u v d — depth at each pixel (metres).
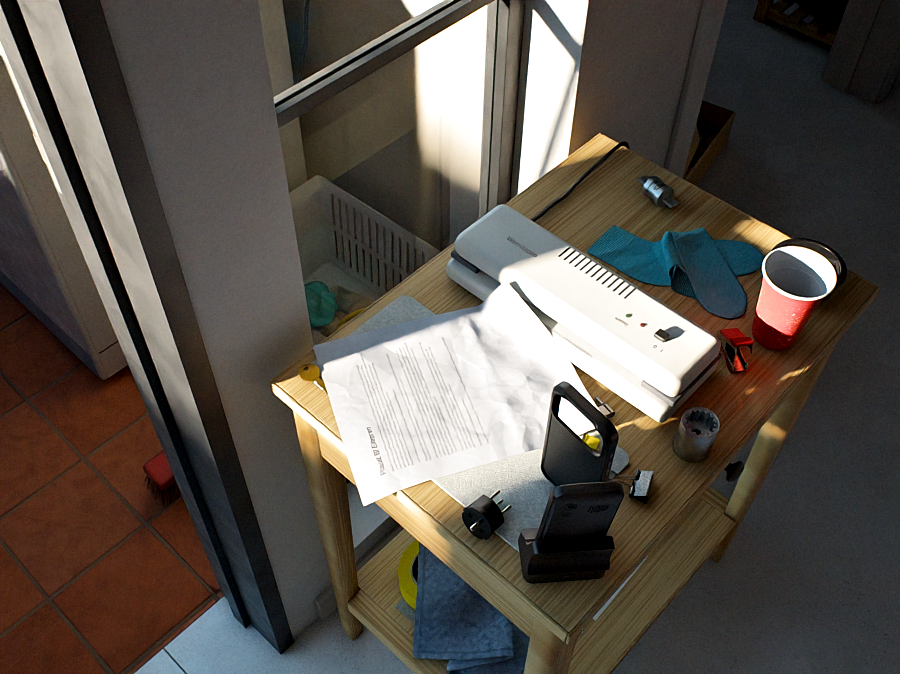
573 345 1.083
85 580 1.702
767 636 1.642
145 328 1.018
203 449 1.151
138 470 1.847
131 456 1.867
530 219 1.240
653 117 1.562
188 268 0.930
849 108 2.584
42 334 2.063
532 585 0.930
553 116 1.380
